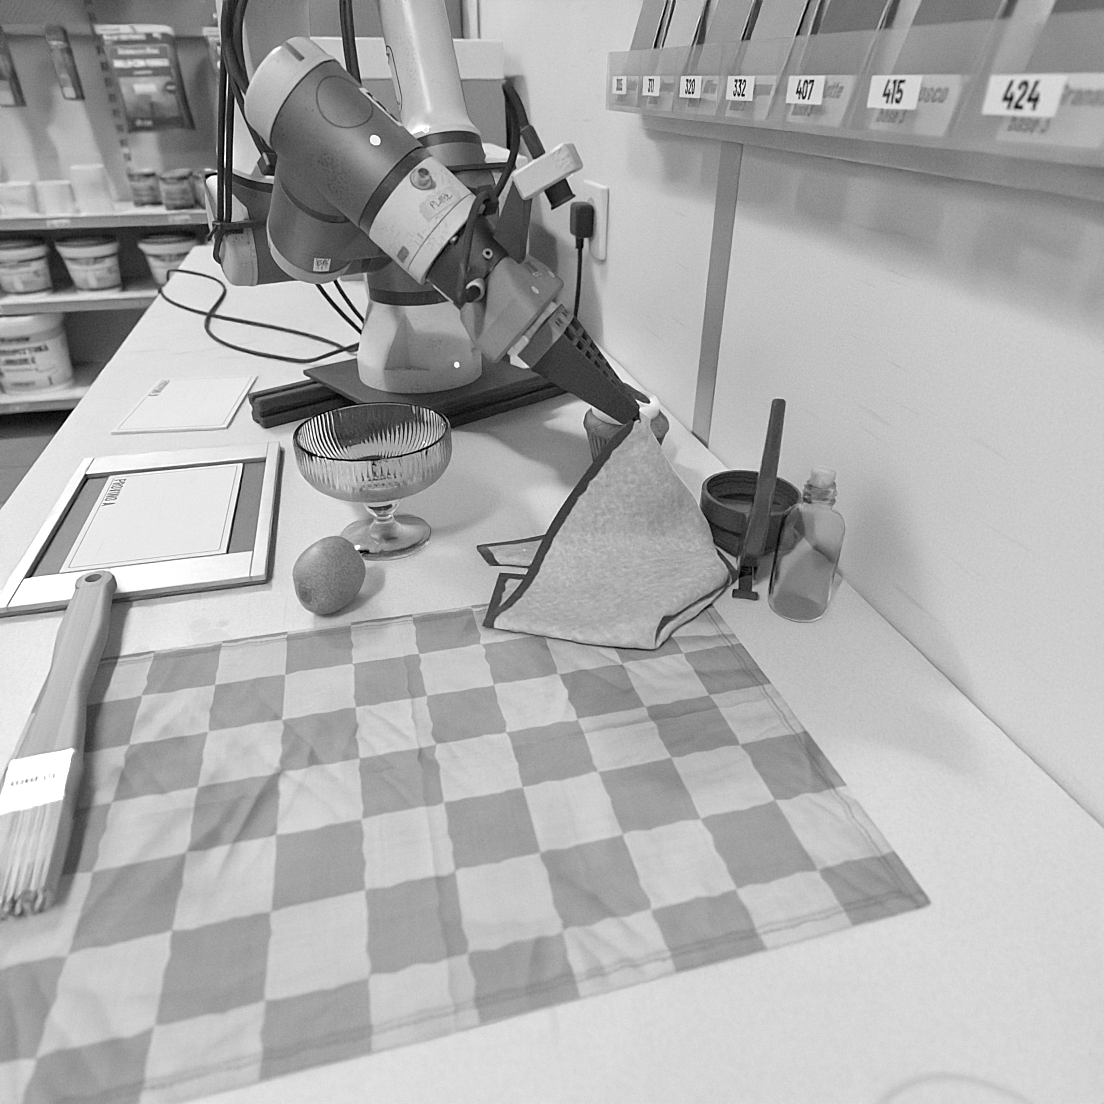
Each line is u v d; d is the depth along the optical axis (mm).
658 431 666
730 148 638
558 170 446
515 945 318
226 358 981
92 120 2935
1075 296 354
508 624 494
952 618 457
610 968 310
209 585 533
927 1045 286
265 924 325
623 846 359
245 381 898
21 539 596
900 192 454
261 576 540
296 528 612
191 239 2926
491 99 1271
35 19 2751
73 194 2792
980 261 404
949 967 311
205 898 335
